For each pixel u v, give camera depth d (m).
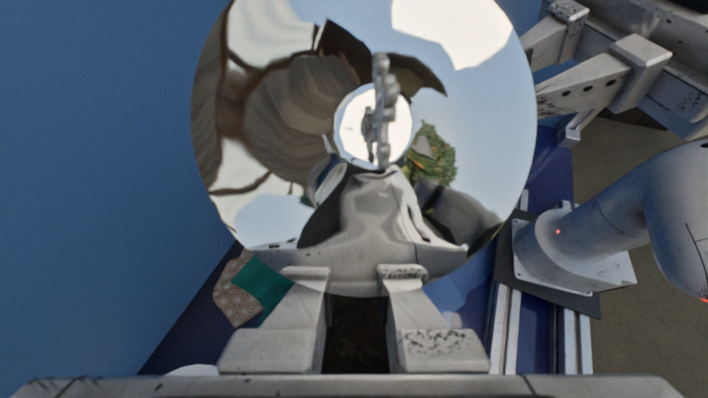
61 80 0.229
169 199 0.365
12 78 0.204
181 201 0.385
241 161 0.077
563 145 0.641
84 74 0.242
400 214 0.080
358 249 0.083
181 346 0.431
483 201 0.083
